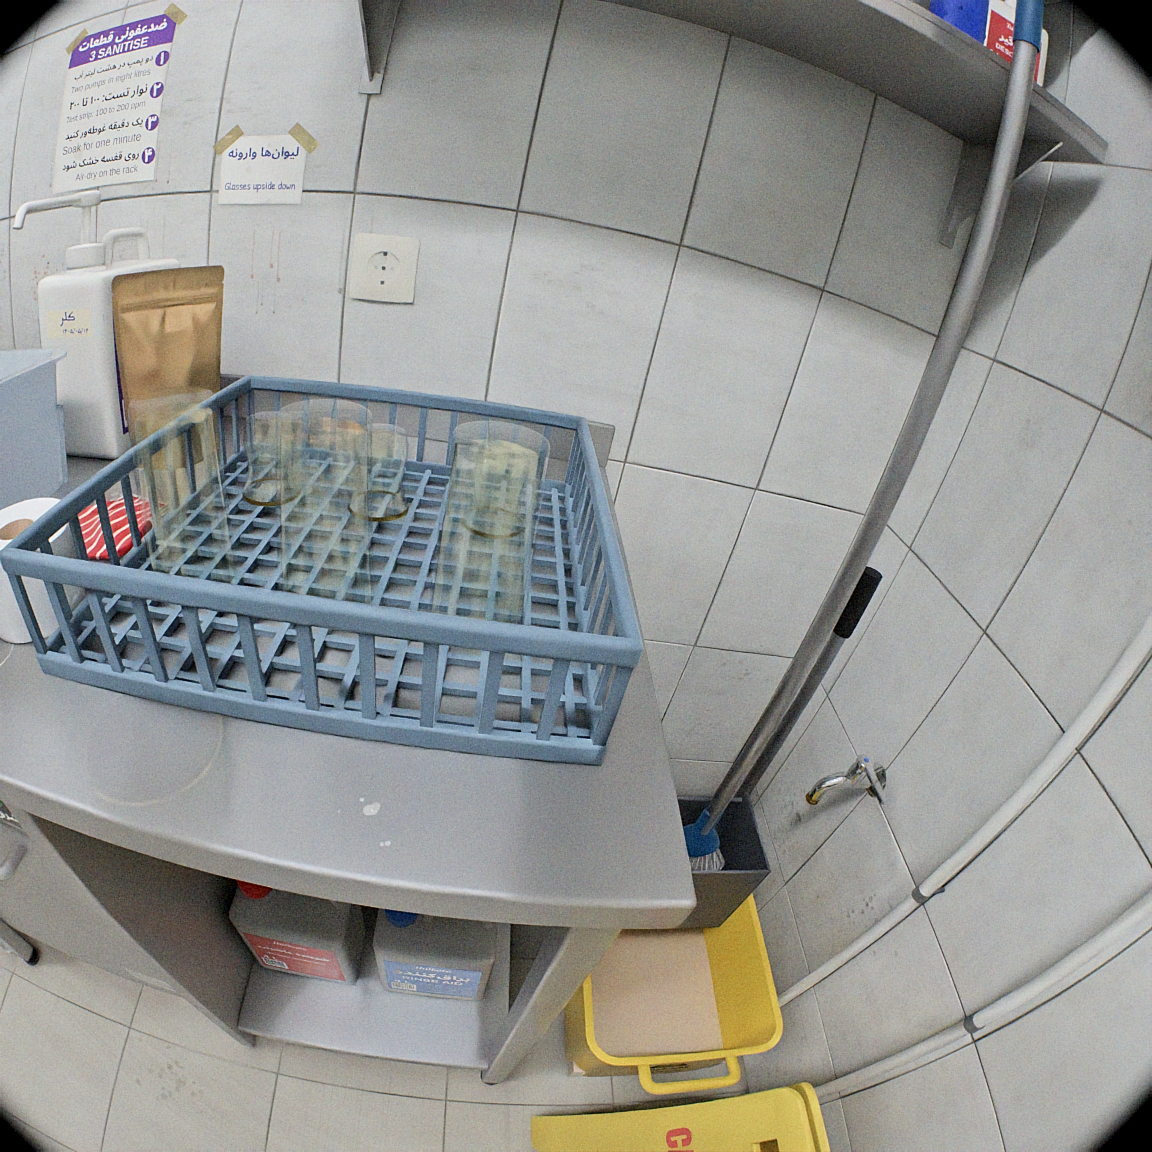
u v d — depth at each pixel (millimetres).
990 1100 359
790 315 670
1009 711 536
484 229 607
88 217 409
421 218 594
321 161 541
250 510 517
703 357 704
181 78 443
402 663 380
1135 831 335
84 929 500
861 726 818
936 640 684
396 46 467
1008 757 523
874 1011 605
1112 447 421
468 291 649
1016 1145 288
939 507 707
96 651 325
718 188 581
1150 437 372
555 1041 873
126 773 261
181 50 418
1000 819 468
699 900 808
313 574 438
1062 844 418
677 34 469
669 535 854
